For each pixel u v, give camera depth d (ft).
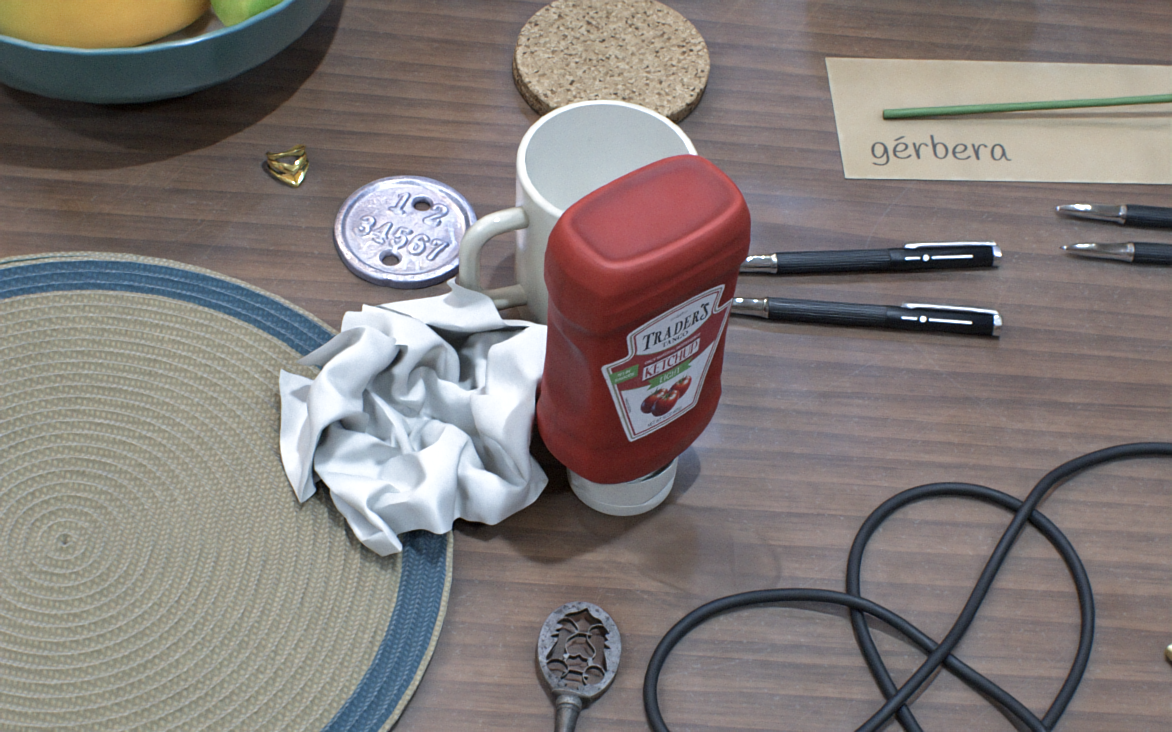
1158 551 3.425
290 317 3.571
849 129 3.947
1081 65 4.091
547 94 3.897
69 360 3.488
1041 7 4.187
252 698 3.132
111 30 3.791
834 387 3.584
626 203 3.046
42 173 3.761
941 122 3.973
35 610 3.196
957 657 3.283
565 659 3.210
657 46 3.991
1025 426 3.560
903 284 3.731
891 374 3.609
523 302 3.551
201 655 3.172
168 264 3.624
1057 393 3.607
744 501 3.433
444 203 3.760
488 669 3.219
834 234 3.791
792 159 3.895
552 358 3.192
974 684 3.242
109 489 3.341
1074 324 3.701
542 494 3.417
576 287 3.002
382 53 3.992
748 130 3.932
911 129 3.957
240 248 3.685
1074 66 4.088
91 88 3.651
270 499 3.349
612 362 3.094
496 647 3.243
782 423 3.532
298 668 3.165
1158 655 3.306
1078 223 3.845
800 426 3.531
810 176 3.872
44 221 3.694
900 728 3.202
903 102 3.999
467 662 3.224
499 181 3.816
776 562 3.365
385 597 3.248
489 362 3.336
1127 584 3.383
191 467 3.367
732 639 3.277
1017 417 3.571
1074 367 3.643
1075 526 3.444
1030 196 3.878
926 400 3.580
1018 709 3.197
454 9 4.076
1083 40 4.138
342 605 3.243
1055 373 3.633
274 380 3.487
